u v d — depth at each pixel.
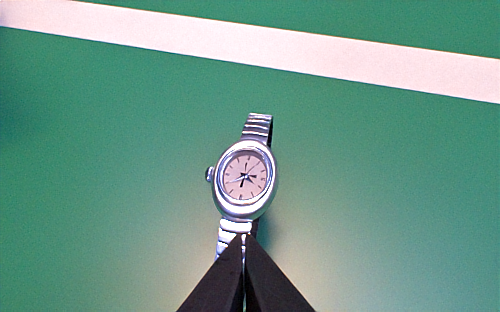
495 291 0.127
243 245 0.110
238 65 0.193
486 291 0.127
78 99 0.184
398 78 0.184
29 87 0.190
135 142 0.168
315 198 0.149
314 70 0.189
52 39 0.211
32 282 0.135
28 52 0.205
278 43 0.201
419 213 0.144
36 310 0.129
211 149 0.164
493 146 0.160
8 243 0.143
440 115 0.170
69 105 0.182
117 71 0.194
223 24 0.212
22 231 0.146
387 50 0.195
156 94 0.184
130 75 0.192
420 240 0.138
